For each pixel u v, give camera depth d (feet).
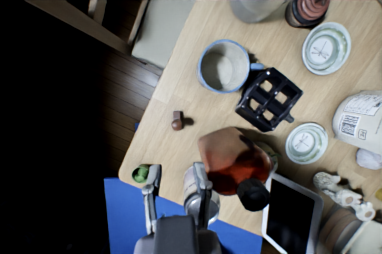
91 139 3.537
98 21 1.349
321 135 1.254
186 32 1.096
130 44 2.019
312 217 1.034
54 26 3.042
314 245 1.044
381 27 1.159
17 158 3.535
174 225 0.311
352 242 1.235
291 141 1.276
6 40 3.047
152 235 0.369
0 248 3.482
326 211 1.474
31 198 3.752
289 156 1.251
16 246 3.321
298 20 1.018
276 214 1.262
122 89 3.351
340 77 1.220
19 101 3.289
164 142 1.252
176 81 1.161
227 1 1.070
